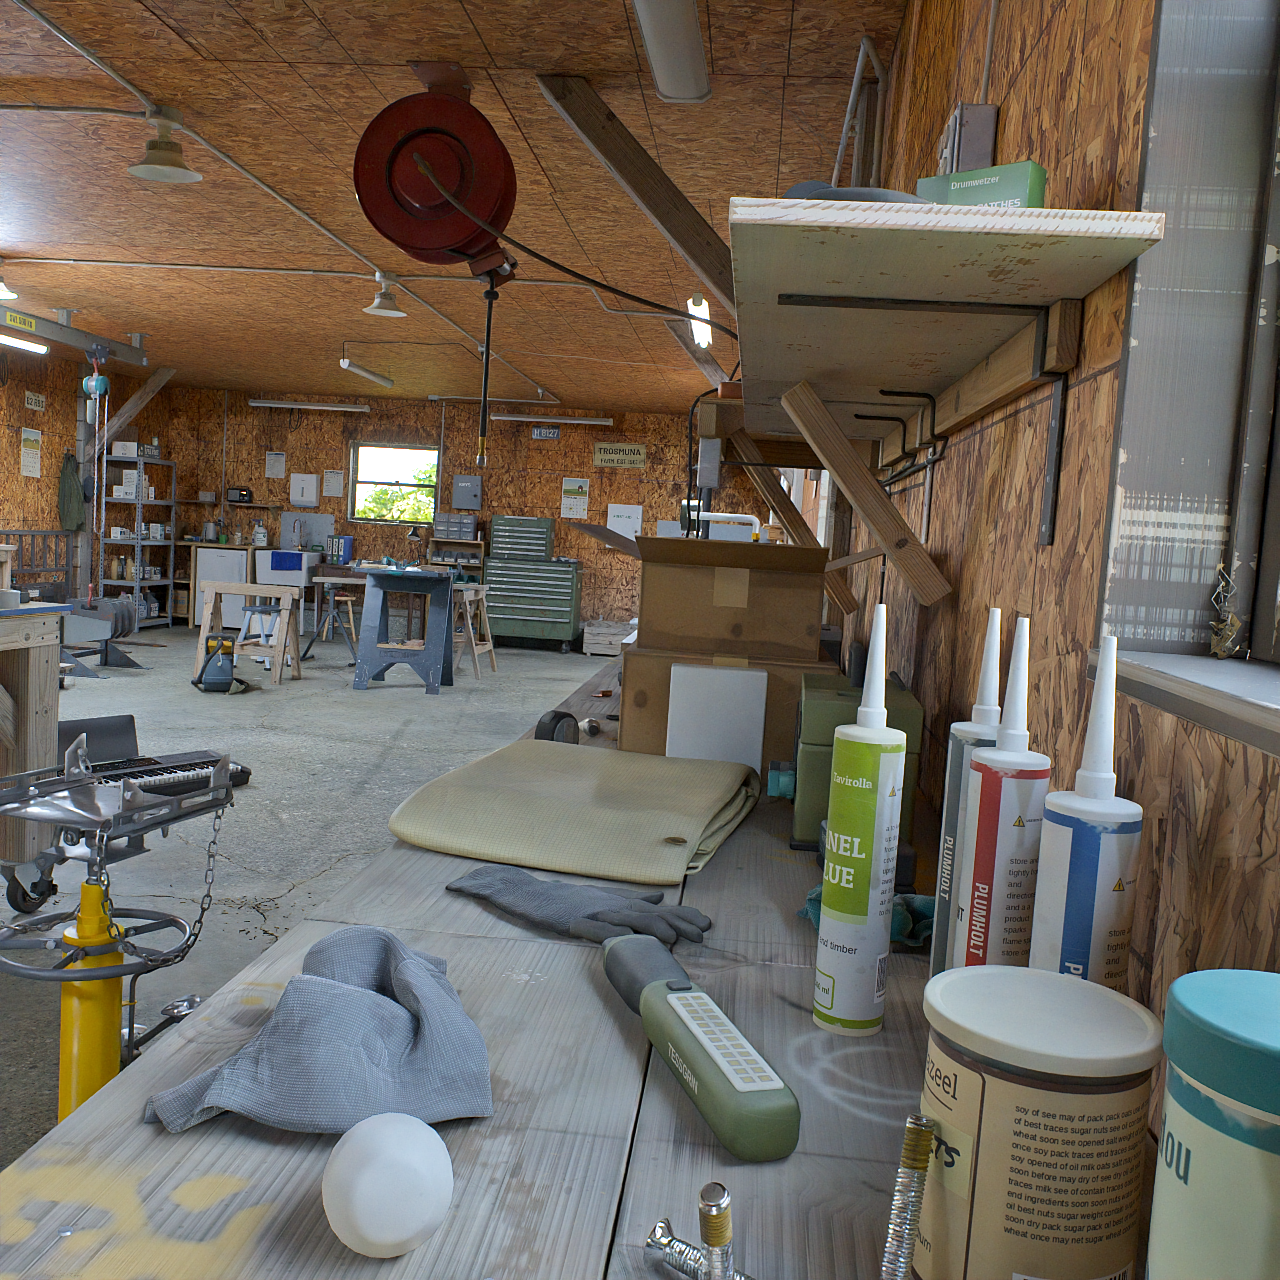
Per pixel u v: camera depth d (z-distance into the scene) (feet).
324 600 42.902
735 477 41.135
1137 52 3.014
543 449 41.713
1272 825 1.945
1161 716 2.500
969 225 2.717
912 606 6.432
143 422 41.217
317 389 40.542
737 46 10.143
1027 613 3.769
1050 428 3.560
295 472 42.648
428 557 41.299
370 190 11.106
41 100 12.669
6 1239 1.785
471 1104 2.196
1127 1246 1.694
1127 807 2.045
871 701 2.715
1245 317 2.832
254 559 41.293
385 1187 1.726
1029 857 2.482
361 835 15.836
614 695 8.136
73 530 36.578
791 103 11.375
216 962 11.106
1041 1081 1.642
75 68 11.659
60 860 7.065
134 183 15.747
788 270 3.219
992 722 2.880
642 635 5.597
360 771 19.792
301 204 16.268
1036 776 2.468
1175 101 2.810
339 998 2.210
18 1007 9.861
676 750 5.266
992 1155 1.675
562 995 2.852
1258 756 2.015
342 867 14.346
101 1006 6.875
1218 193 2.816
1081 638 3.140
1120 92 3.142
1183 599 2.895
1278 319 2.782
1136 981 2.536
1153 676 2.442
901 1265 1.694
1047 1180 1.646
